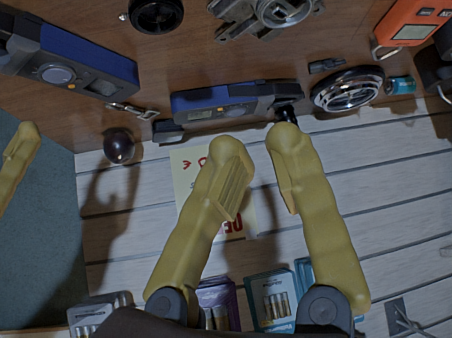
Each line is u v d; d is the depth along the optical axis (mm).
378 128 705
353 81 510
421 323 602
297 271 599
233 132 690
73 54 295
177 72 426
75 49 299
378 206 665
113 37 325
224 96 483
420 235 648
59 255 644
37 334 592
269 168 674
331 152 687
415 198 676
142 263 619
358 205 661
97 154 669
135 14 214
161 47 362
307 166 137
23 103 412
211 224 149
